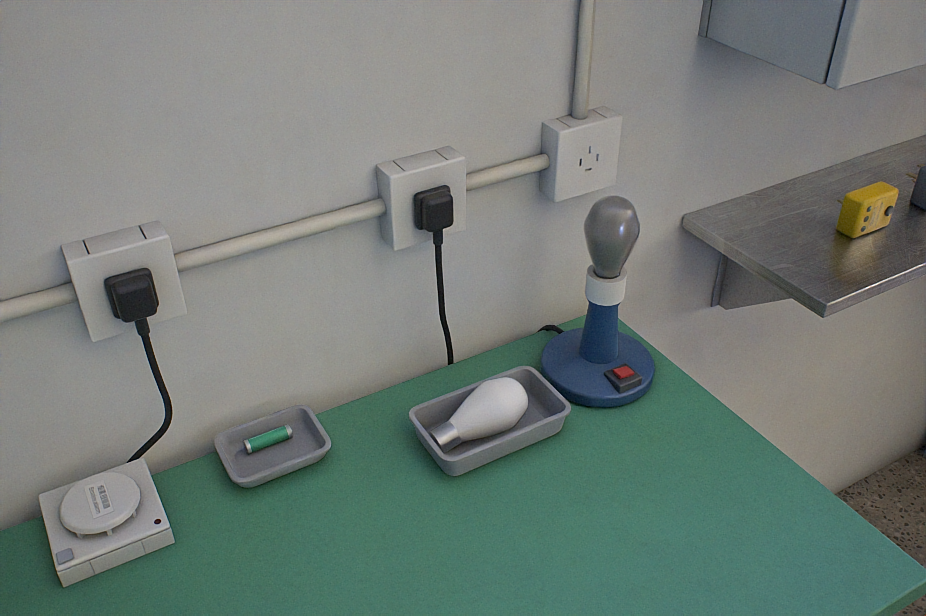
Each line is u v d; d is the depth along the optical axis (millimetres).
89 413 859
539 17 888
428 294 1004
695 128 1087
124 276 758
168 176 777
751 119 1131
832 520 839
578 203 1051
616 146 986
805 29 879
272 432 918
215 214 818
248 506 861
